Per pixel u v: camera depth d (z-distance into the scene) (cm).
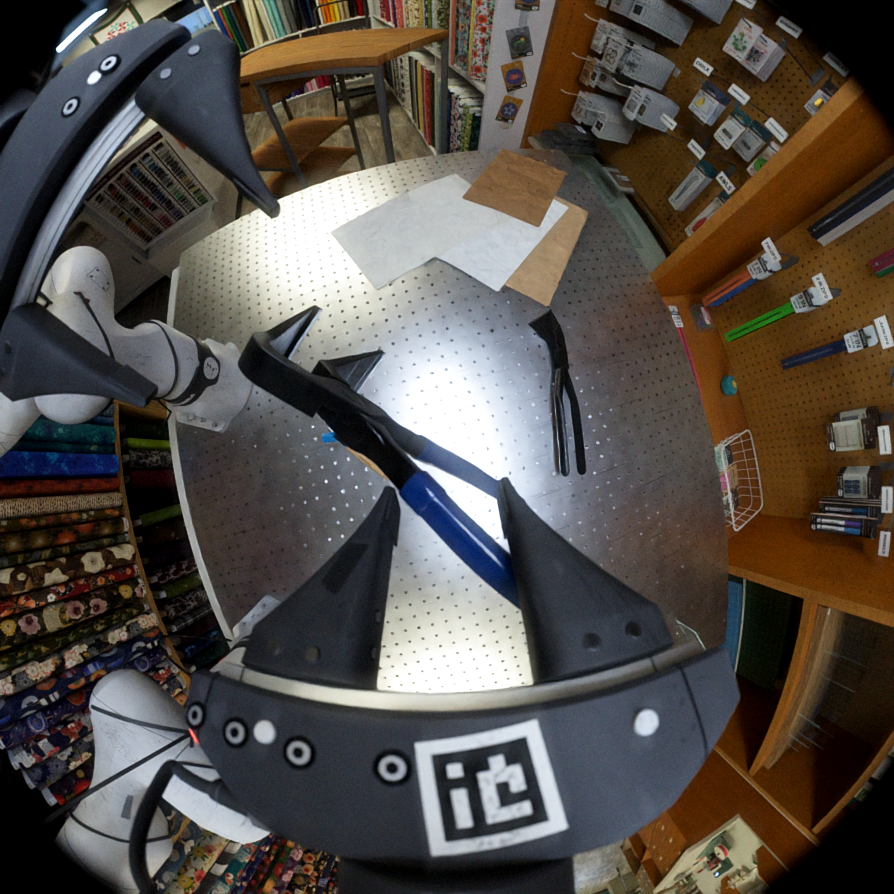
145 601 51.1
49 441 33.0
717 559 46.4
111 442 53.3
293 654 5.8
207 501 47.5
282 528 47.2
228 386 43.5
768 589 54.4
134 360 22.6
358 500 47.7
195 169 76.3
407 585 46.6
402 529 47.3
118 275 100.9
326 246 51.4
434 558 47.0
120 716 9.8
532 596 7.1
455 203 51.9
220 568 46.5
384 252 51.1
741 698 52.5
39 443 29.3
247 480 47.8
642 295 50.8
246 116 152.9
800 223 24.4
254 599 46.1
